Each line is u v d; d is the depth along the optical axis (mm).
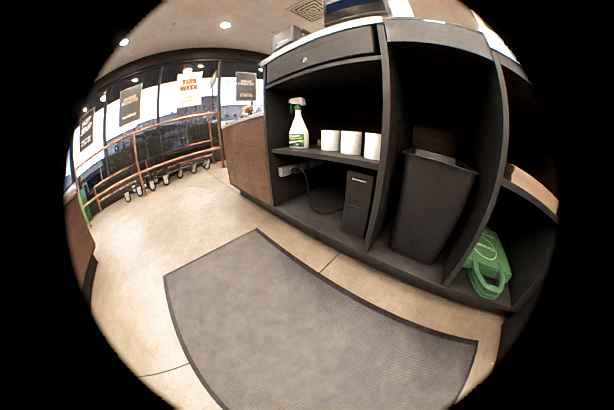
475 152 288
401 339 266
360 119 919
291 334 323
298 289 474
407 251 436
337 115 962
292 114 688
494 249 298
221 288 442
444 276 320
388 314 361
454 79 236
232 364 202
